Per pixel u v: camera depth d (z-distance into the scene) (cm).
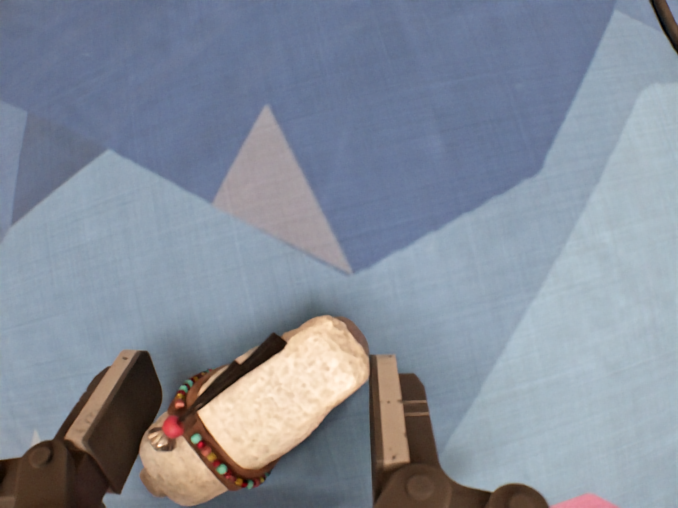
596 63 14.7
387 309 14.9
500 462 14.3
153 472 9.7
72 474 7.4
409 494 6.9
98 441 8.4
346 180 15.2
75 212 16.0
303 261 15.2
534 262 14.6
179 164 15.7
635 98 14.5
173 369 15.4
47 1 16.9
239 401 9.5
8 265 16.2
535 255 14.6
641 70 14.6
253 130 15.6
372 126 15.3
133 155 15.9
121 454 9.3
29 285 16.0
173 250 15.6
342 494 14.7
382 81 15.3
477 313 14.7
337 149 15.3
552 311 14.4
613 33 14.7
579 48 14.8
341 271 15.1
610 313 14.3
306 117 15.5
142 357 11.0
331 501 14.7
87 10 16.6
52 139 16.3
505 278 14.6
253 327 15.2
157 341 15.5
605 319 14.3
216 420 9.6
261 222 15.4
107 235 15.8
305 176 15.3
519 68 15.0
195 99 15.8
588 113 14.7
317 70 15.5
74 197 16.1
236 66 15.8
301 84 15.5
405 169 15.1
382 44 15.4
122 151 16.0
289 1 15.8
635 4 14.7
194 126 15.8
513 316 14.6
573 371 14.3
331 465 14.8
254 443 9.4
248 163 15.5
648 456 13.8
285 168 15.4
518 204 14.7
